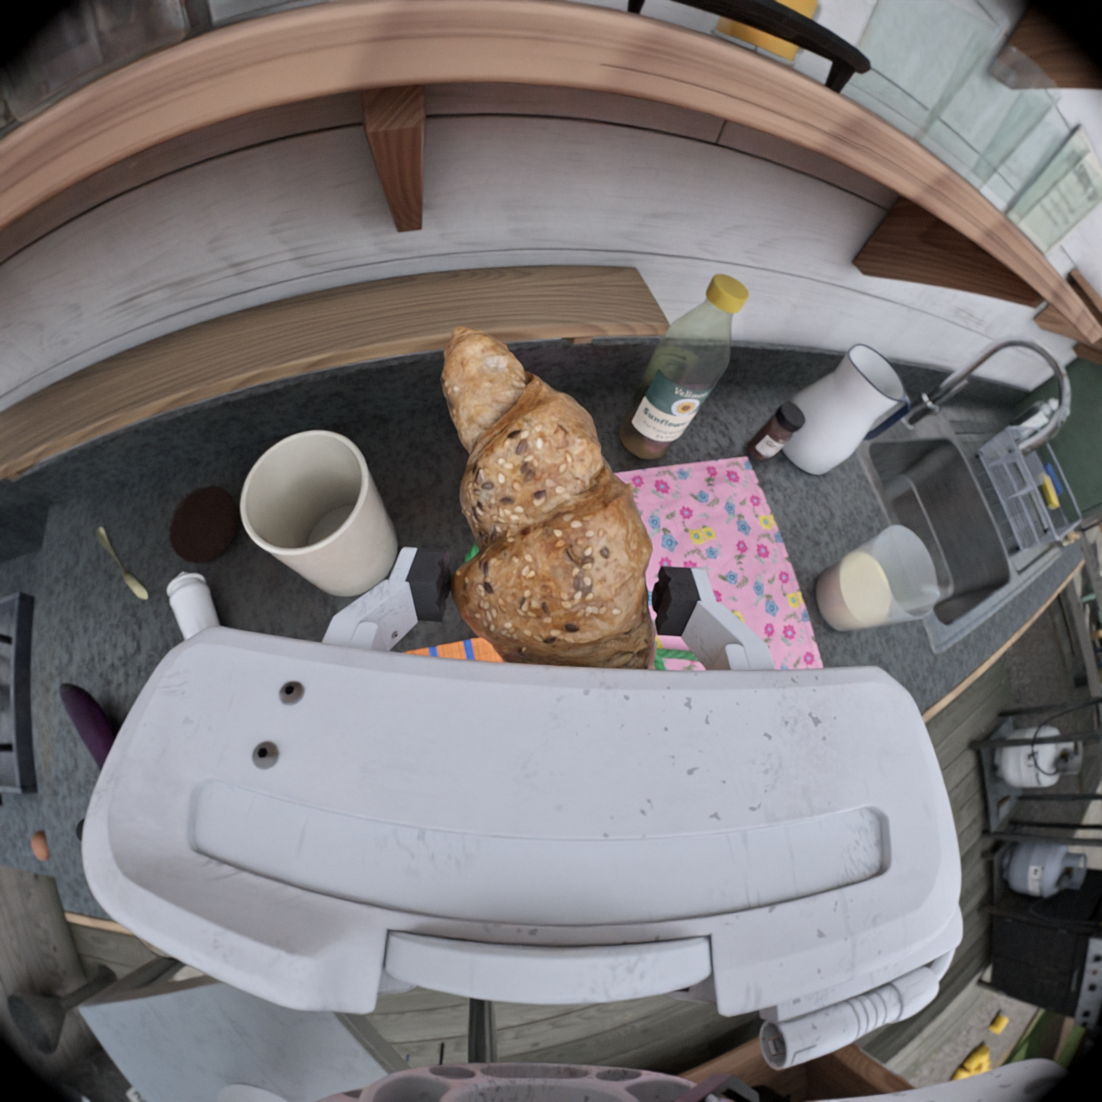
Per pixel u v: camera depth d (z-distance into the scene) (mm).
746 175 304
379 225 297
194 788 59
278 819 61
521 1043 852
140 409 269
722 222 361
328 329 317
